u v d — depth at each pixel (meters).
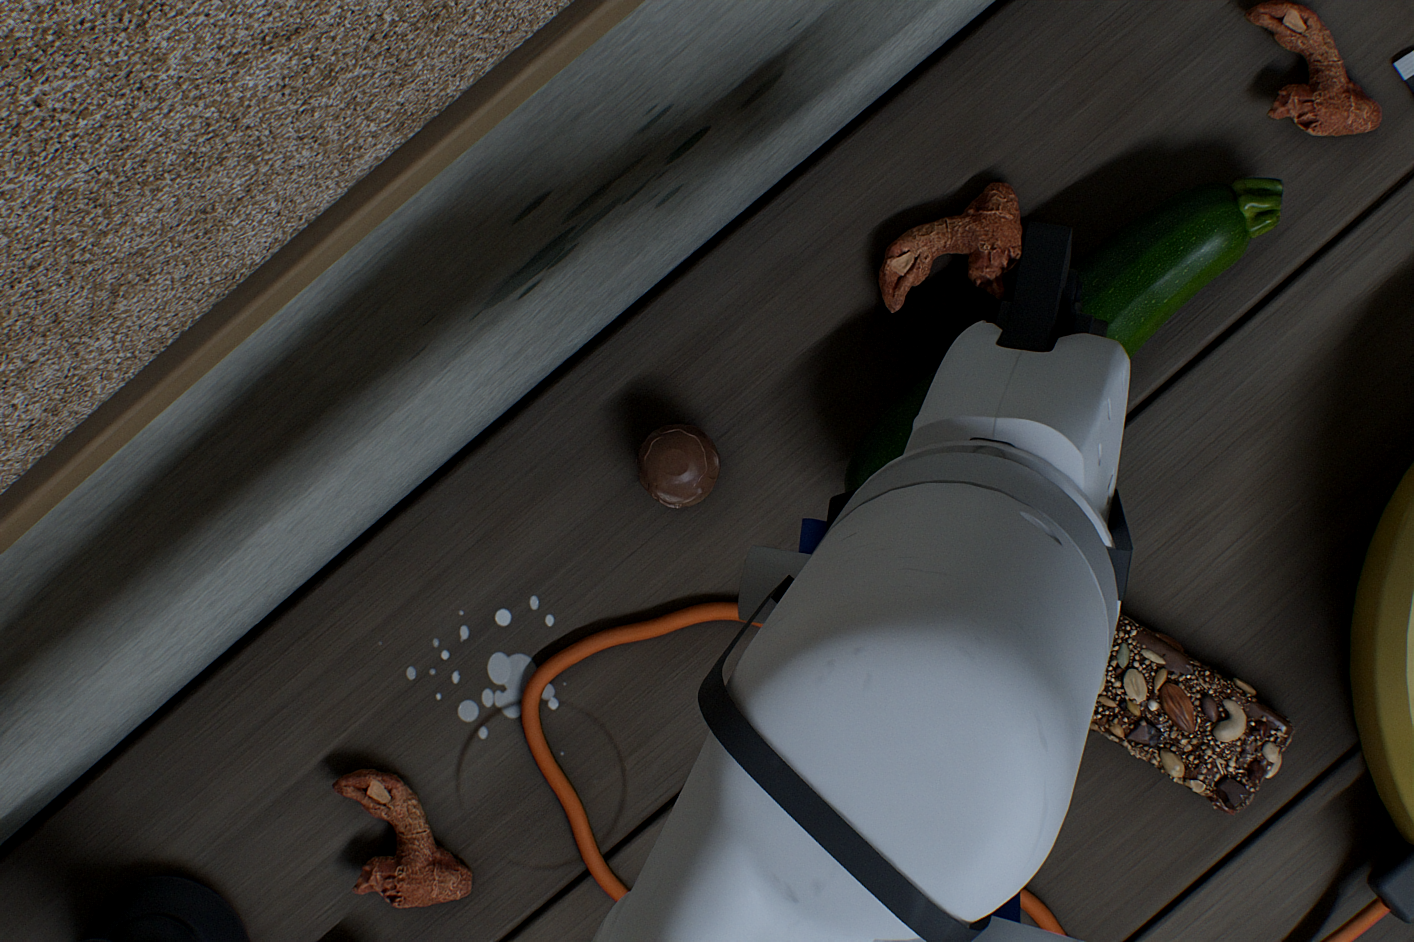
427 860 0.971
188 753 0.992
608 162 0.758
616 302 0.969
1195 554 0.973
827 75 0.884
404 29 0.486
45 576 0.688
